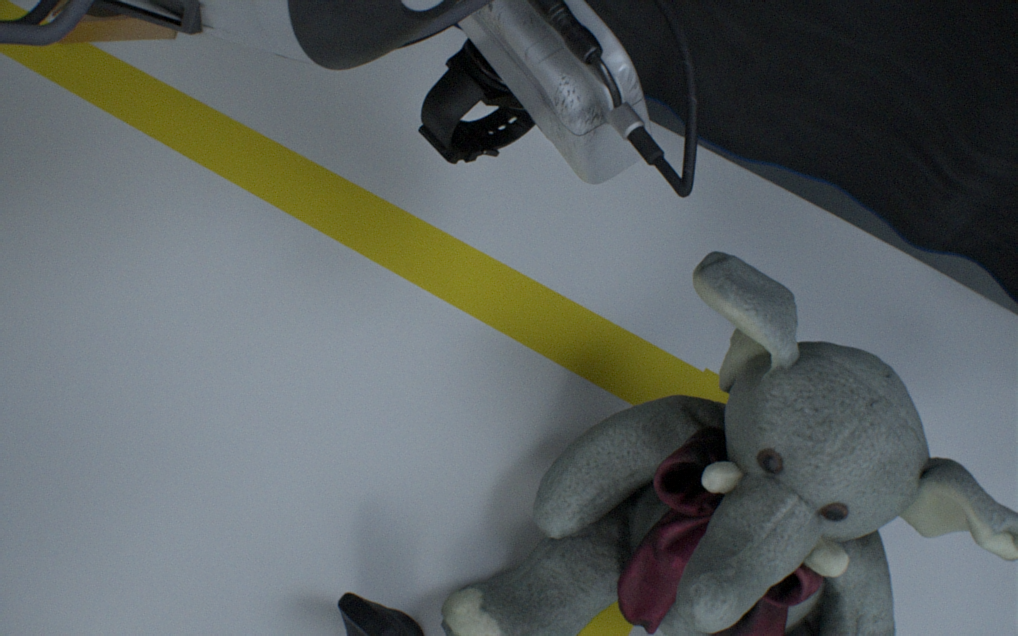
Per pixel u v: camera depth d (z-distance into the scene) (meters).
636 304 0.714
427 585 0.645
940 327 0.702
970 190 0.650
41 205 0.754
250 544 0.656
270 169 0.760
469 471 0.672
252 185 0.755
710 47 0.679
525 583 0.605
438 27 0.431
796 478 0.484
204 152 0.767
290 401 0.693
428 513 0.663
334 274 0.727
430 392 0.693
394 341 0.707
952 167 0.641
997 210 0.662
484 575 0.647
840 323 0.705
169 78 0.794
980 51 0.560
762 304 0.489
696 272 0.516
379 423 0.686
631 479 0.596
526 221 0.739
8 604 0.641
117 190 0.757
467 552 0.653
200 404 0.693
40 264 0.735
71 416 0.691
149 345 0.710
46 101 0.790
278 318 0.715
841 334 0.702
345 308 0.717
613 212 0.741
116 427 0.688
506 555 0.651
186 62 0.799
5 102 0.792
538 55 0.473
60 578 0.648
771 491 0.492
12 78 0.801
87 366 0.705
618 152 0.506
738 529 0.491
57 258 0.737
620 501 0.608
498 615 0.590
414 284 0.723
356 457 0.677
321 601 0.642
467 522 0.660
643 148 0.459
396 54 0.796
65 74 0.799
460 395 0.692
